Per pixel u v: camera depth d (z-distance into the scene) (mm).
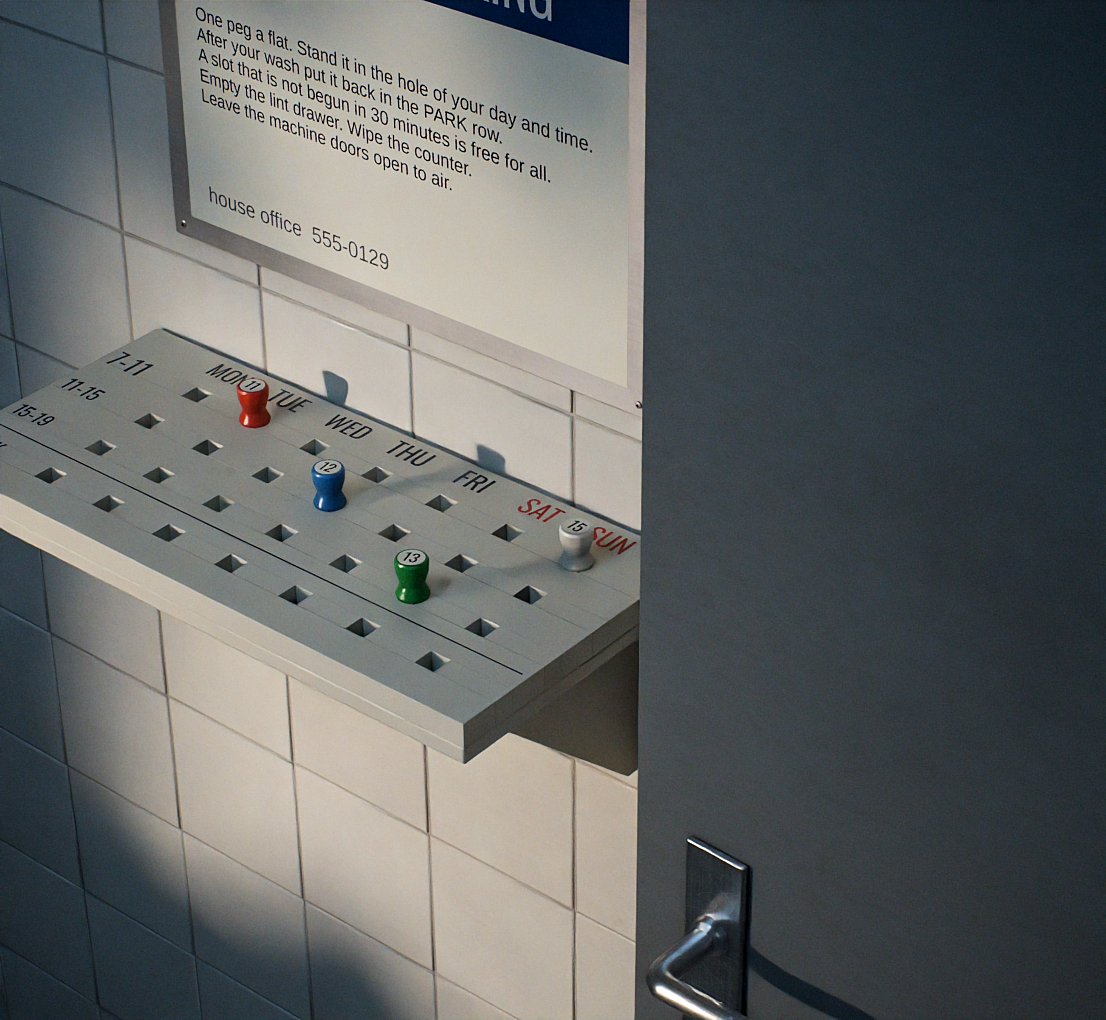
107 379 2193
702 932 1599
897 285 1318
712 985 1629
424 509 2031
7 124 2287
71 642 2559
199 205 2152
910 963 1509
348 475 2071
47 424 2136
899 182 1291
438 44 1912
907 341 1328
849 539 1409
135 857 2649
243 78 2056
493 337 2002
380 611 1923
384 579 1955
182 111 2118
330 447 2104
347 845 2412
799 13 1291
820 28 1286
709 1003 1546
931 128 1265
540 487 2056
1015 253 1261
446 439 2100
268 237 2115
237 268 2174
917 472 1358
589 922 2240
